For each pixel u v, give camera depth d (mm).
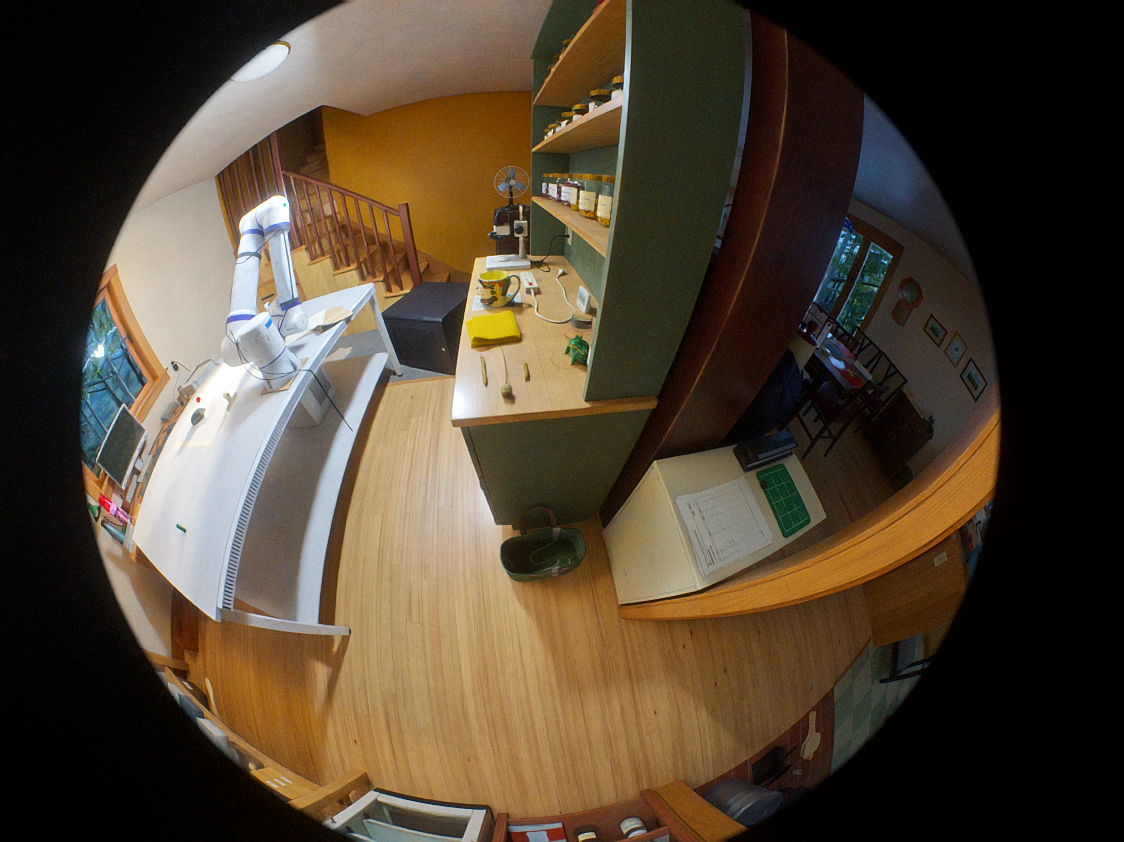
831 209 197
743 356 481
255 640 608
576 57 256
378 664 772
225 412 692
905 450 1024
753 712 519
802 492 630
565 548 1225
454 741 568
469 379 662
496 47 579
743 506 618
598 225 521
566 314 884
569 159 924
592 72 334
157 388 603
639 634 939
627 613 914
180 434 579
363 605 954
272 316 829
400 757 442
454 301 1789
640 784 374
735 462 719
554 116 738
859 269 1451
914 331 847
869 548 129
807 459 1530
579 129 380
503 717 682
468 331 779
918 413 862
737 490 653
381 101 1043
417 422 1710
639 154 238
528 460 772
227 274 1240
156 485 362
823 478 1403
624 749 544
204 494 442
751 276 333
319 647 743
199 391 794
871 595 640
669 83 141
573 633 961
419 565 1133
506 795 365
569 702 739
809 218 227
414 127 1556
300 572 814
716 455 737
